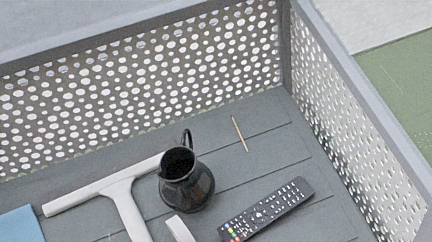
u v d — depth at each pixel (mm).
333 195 844
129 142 905
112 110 930
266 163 876
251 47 950
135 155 882
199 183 775
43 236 810
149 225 822
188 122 926
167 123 1022
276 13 908
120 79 880
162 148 888
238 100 951
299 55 938
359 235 809
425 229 663
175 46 872
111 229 817
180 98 980
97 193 843
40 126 889
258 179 863
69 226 821
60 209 828
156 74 905
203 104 1021
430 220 638
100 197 850
